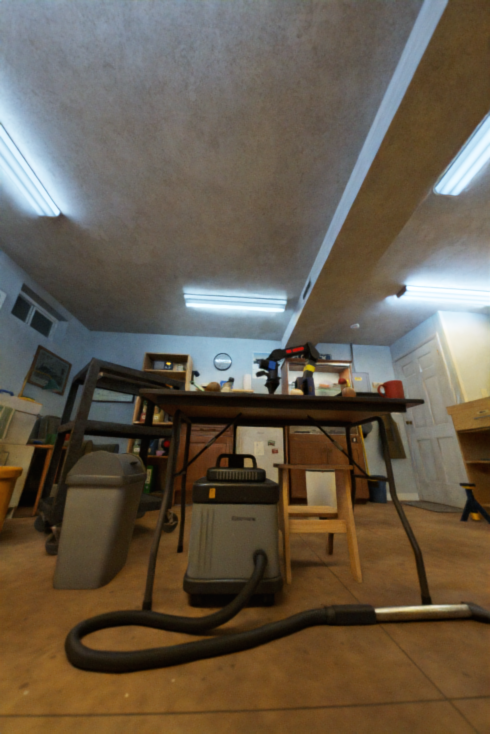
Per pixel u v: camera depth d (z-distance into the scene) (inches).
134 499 43.71
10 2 38.92
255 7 39.32
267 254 87.46
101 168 62.13
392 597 33.92
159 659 21.57
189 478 99.48
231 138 55.91
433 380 119.13
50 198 69.46
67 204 71.19
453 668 22.01
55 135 55.72
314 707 18.34
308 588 36.06
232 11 39.72
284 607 31.21
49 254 89.09
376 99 49.31
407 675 21.26
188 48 43.49
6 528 60.61
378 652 23.90
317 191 66.65
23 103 50.56
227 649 23.28
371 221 65.65
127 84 47.87
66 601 31.07
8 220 76.29
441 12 34.76
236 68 45.71
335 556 48.58
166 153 58.87
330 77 46.58
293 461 111.21
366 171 54.79
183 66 45.56
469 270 92.64
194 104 50.55
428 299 105.45
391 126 46.86
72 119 53.00
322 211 71.98
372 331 137.32
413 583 37.97
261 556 31.34
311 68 45.54
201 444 104.68
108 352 139.23
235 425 113.50
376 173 54.65
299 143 56.57
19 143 57.20
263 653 23.56
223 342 146.91
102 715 17.29
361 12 39.56
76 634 23.68
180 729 16.54
